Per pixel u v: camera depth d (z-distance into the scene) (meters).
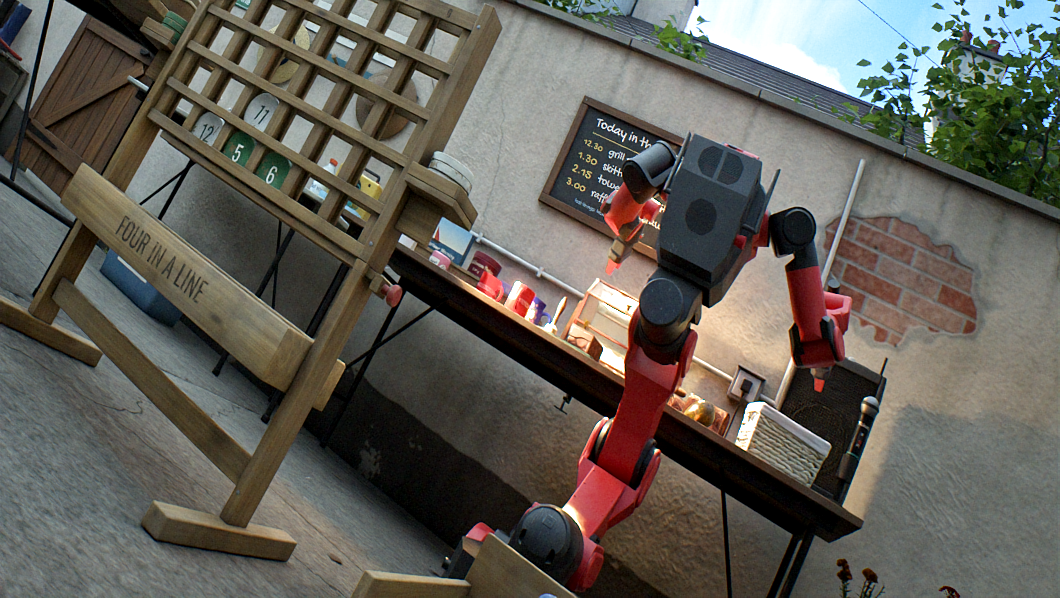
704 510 2.646
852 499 2.412
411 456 3.281
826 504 1.899
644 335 1.994
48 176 5.091
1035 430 2.197
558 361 2.488
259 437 2.590
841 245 2.765
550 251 3.361
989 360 2.351
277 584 1.353
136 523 1.190
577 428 3.001
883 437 2.438
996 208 2.517
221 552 1.324
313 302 3.820
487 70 3.879
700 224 1.990
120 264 3.609
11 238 2.760
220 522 1.319
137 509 1.250
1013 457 2.202
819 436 2.221
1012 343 2.331
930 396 2.408
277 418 1.374
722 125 3.195
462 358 3.357
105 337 1.656
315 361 1.387
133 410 1.821
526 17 3.890
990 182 2.538
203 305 1.438
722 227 1.953
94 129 5.060
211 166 1.700
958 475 2.269
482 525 2.249
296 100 1.656
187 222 4.386
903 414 2.432
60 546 0.947
